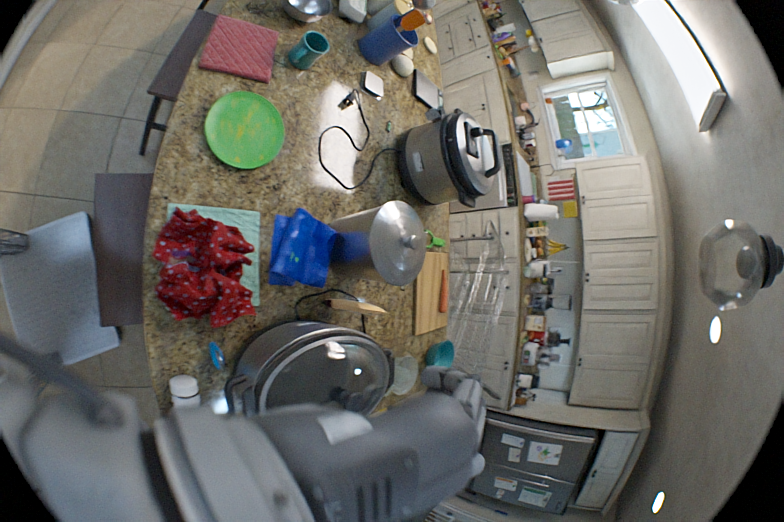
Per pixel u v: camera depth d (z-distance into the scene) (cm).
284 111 58.4
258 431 5.6
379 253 52.3
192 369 40.5
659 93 107.9
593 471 116.7
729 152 39.5
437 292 100.1
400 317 86.5
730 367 33.7
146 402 81.4
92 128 65.4
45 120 39.1
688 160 91.4
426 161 78.8
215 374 43.9
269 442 5.3
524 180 220.6
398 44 71.1
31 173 38.1
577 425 142.4
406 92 95.5
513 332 199.0
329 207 68.2
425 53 110.1
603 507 94.1
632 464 91.5
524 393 189.7
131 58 73.1
